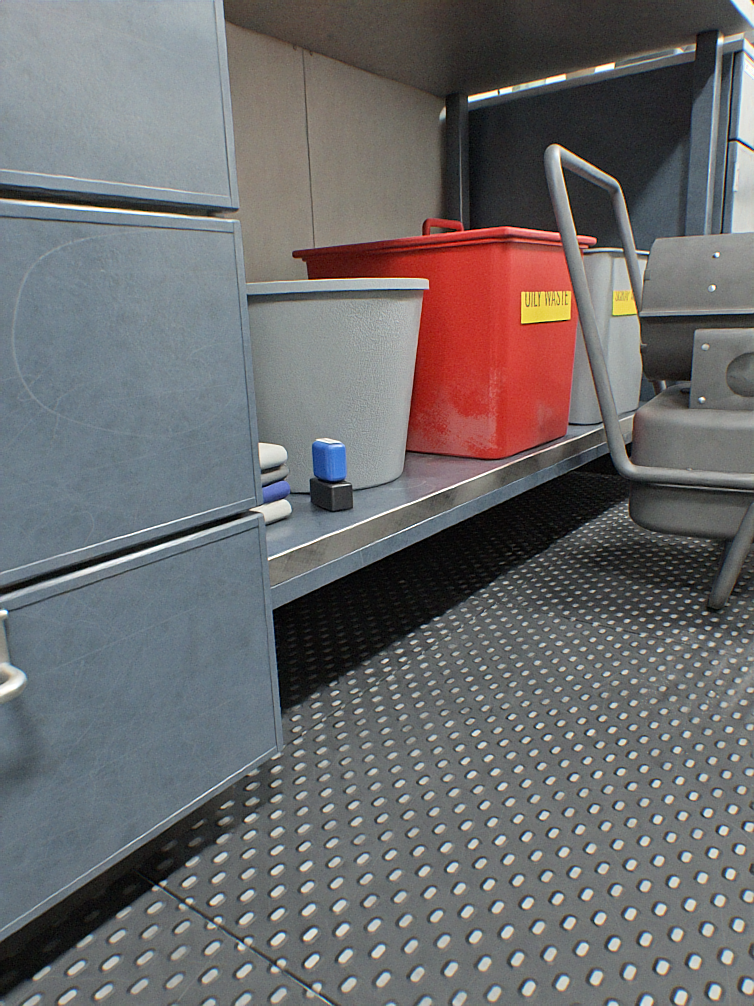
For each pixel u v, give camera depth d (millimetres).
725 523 952
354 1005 453
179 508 494
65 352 418
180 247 470
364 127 1579
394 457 982
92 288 426
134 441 460
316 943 499
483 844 584
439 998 455
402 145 1688
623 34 1404
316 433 914
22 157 386
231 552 535
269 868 568
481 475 896
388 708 789
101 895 548
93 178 419
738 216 1561
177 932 512
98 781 468
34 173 392
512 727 744
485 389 1074
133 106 433
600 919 508
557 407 1224
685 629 946
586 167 1069
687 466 958
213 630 530
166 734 507
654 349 1040
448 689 823
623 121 1598
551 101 1679
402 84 1663
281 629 998
